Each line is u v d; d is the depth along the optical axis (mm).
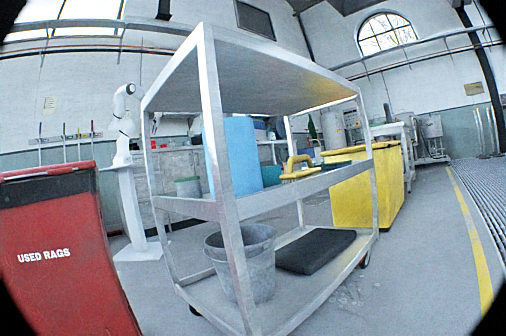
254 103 875
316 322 574
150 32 2645
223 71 523
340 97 924
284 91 766
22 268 217
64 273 293
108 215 2126
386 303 547
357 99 891
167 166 2162
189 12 3142
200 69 359
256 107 944
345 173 652
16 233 226
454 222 897
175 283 681
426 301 450
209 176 482
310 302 485
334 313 597
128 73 2429
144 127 686
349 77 4815
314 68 607
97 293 337
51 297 251
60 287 276
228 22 3752
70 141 1872
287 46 5021
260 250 558
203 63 350
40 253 262
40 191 284
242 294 342
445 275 521
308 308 468
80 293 308
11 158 1266
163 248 680
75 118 1923
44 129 1619
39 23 1188
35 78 1474
